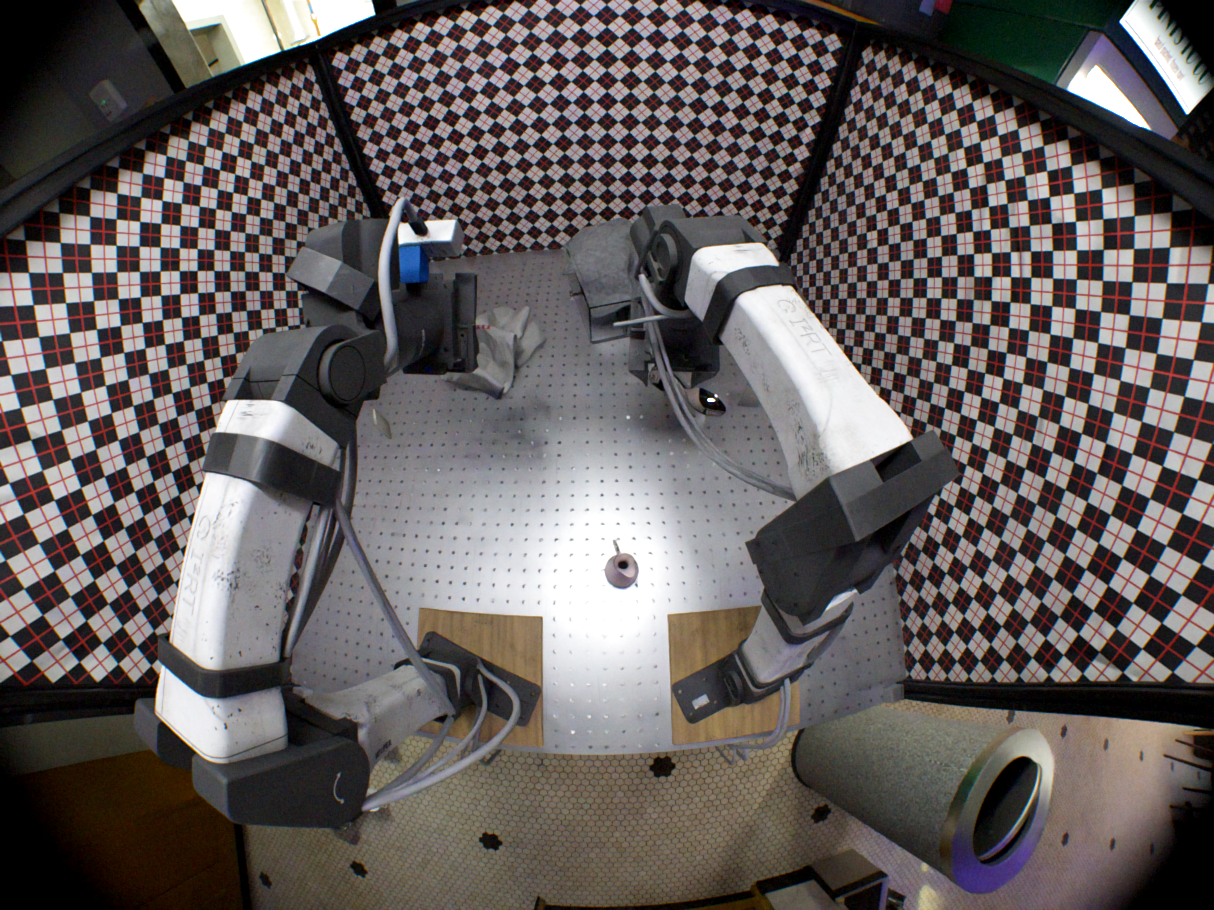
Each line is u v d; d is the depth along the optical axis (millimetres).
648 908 636
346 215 627
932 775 395
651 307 366
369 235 191
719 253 233
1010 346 292
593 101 568
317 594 184
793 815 816
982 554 341
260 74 235
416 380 725
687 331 380
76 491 129
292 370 144
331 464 176
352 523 582
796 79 478
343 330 175
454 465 637
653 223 322
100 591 139
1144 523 109
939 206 360
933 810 324
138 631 176
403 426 674
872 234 544
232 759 69
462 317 336
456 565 556
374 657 478
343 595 521
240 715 85
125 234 153
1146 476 111
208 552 102
